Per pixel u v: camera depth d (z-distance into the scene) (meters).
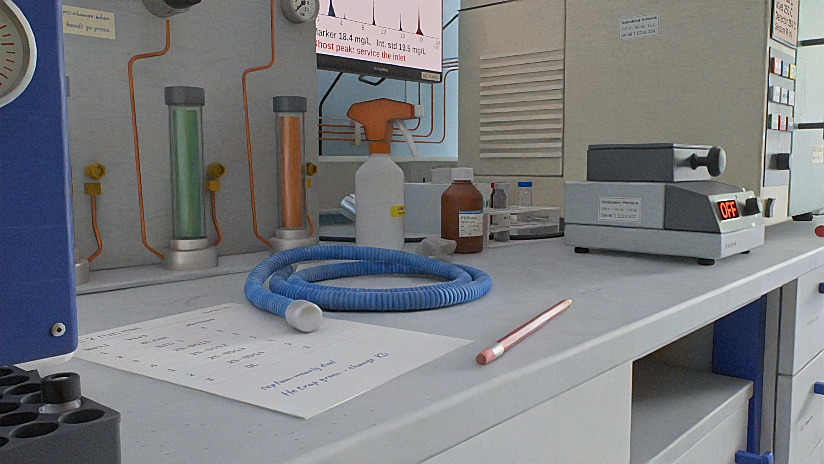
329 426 0.277
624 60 0.994
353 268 0.640
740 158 0.898
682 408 0.801
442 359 0.372
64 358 0.311
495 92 1.146
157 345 0.399
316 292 0.498
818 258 0.847
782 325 0.916
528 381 0.358
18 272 0.282
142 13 0.661
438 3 1.119
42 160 0.287
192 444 0.260
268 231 0.787
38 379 0.246
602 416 0.493
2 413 0.223
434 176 1.048
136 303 0.523
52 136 0.289
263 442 0.261
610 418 0.503
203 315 0.478
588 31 1.028
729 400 0.832
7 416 0.212
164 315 0.481
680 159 0.751
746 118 0.889
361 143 1.284
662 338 0.490
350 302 0.485
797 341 0.918
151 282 0.600
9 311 0.281
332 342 0.405
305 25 0.808
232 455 0.250
